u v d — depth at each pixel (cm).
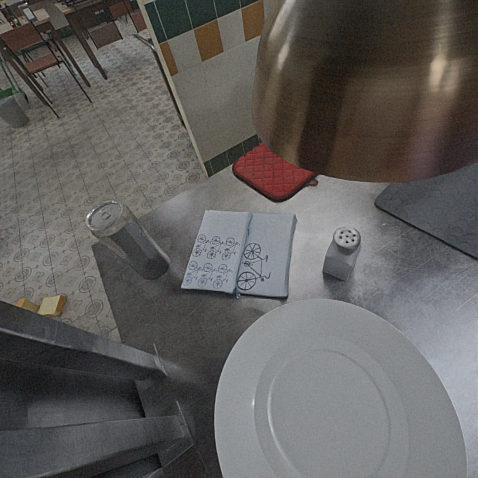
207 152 182.4
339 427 28.8
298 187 55.5
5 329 18.8
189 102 151.8
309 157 14.8
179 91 144.5
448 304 38.4
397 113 11.6
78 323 147.6
